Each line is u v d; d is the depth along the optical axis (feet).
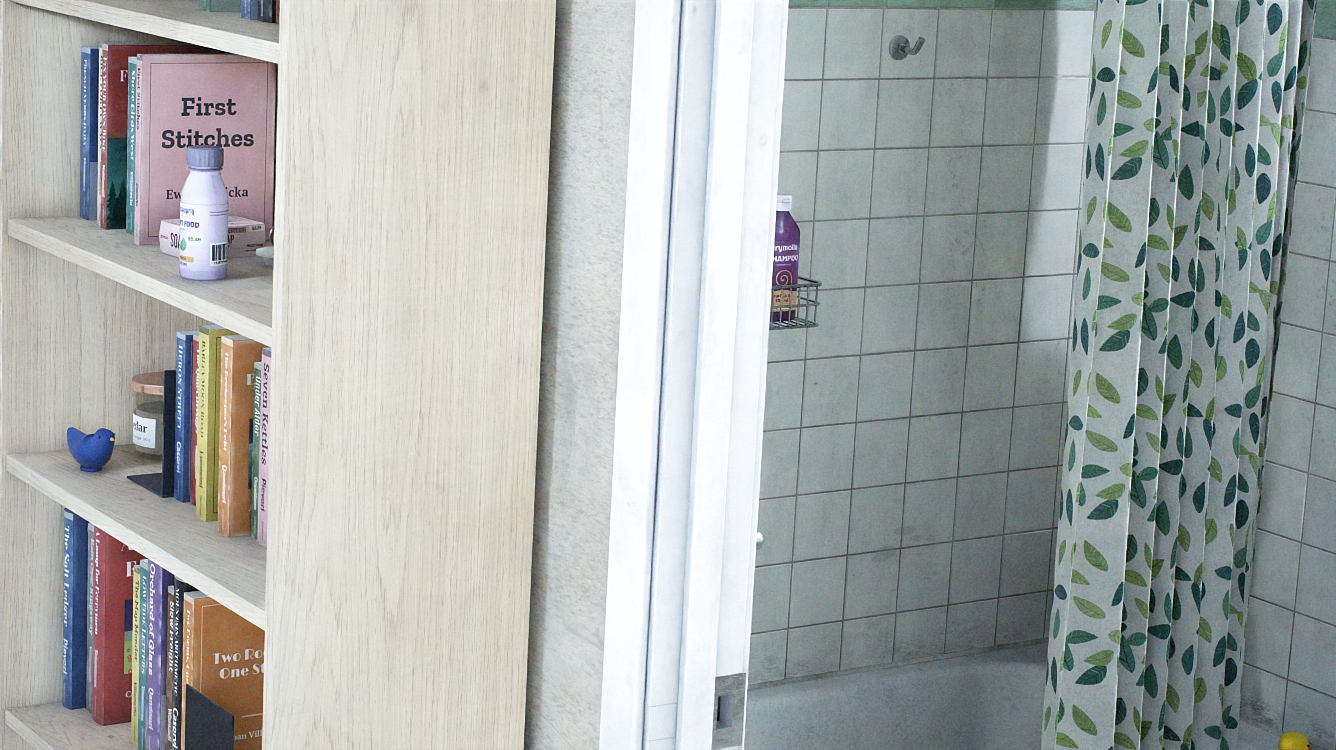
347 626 8.155
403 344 8.075
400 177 7.963
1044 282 14.710
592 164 8.150
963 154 14.226
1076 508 12.452
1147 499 12.719
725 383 7.965
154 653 9.435
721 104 7.767
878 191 13.962
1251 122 12.688
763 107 7.895
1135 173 12.400
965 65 14.119
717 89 7.754
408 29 7.884
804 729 14.091
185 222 8.611
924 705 14.525
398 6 7.852
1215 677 13.174
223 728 8.785
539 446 8.515
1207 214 12.740
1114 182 12.483
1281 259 13.156
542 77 8.163
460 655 8.397
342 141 7.836
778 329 13.311
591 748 8.377
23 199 9.691
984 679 14.741
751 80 7.853
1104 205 12.249
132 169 9.422
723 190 7.828
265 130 9.425
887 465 14.346
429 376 8.146
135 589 9.610
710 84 7.777
